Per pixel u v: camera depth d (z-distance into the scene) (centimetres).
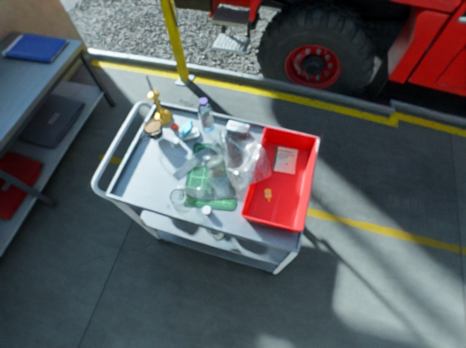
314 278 172.4
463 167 208.7
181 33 365.9
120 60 271.3
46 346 153.3
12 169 183.1
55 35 229.7
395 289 167.4
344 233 185.8
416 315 159.5
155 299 167.2
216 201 106.1
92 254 180.2
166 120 123.3
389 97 308.8
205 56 341.9
